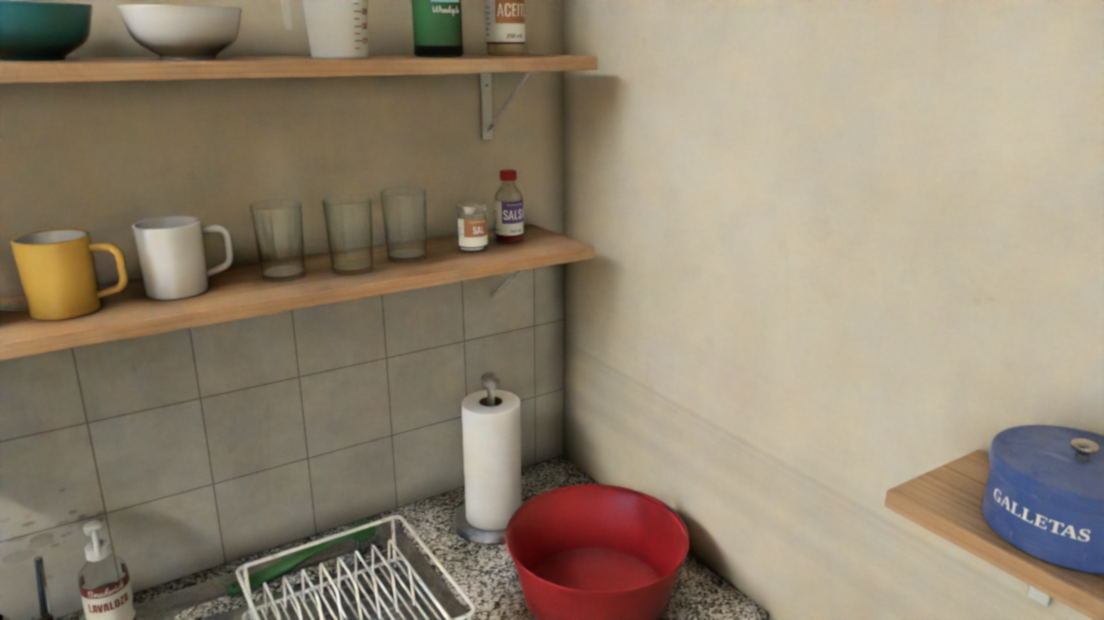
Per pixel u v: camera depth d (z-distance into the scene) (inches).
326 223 50.81
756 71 42.31
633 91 51.00
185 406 48.86
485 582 51.23
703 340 49.53
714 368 49.13
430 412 58.39
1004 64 31.82
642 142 51.12
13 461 44.73
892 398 38.80
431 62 43.36
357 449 56.00
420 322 55.91
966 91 33.24
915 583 39.62
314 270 47.39
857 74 37.32
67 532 47.26
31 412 44.53
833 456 42.50
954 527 29.98
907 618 40.40
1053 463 28.48
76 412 45.73
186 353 48.03
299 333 51.43
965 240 34.36
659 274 52.01
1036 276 32.19
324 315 52.00
